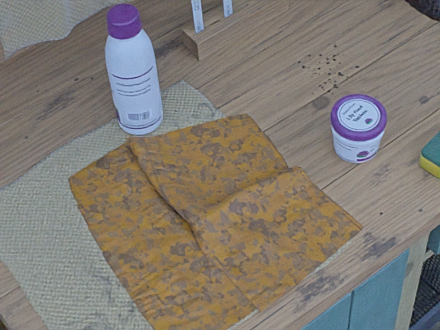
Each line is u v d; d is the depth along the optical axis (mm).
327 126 1409
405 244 1282
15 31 1284
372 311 1367
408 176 1337
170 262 1258
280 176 1326
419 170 1343
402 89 1450
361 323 1368
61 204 1340
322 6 1587
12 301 1240
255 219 1293
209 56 1523
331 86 1463
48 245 1295
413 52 1502
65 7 1304
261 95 1459
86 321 1212
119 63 1306
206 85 1480
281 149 1385
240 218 1287
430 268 2008
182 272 1248
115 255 1273
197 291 1226
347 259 1252
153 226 1303
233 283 1233
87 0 1335
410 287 1480
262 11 1540
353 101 1343
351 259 1251
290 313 1203
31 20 1290
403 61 1490
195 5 1467
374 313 1378
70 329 1205
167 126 1427
